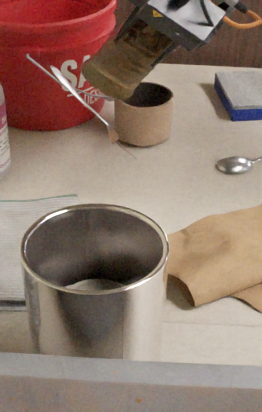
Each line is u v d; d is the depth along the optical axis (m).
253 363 0.773
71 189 1.004
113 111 1.164
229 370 0.552
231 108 1.137
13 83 1.053
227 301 0.844
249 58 1.317
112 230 0.689
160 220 0.956
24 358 0.557
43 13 1.166
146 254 0.683
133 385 0.541
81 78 1.065
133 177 1.028
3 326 0.808
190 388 0.540
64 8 1.157
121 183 1.016
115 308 0.600
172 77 1.254
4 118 0.970
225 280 0.829
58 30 0.981
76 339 0.627
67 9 1.157
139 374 0.548
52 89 1.058
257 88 1.170
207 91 1.219
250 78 1.196
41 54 1.011
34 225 0.649
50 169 1.039
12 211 0.946
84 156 1.065
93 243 0.703
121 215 0.672
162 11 0.692
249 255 0.852
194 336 0.802
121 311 0.605
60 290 0.588
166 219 0.957
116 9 1.264
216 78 1.206
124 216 0.672
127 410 0.559
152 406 0.554
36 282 0.601
